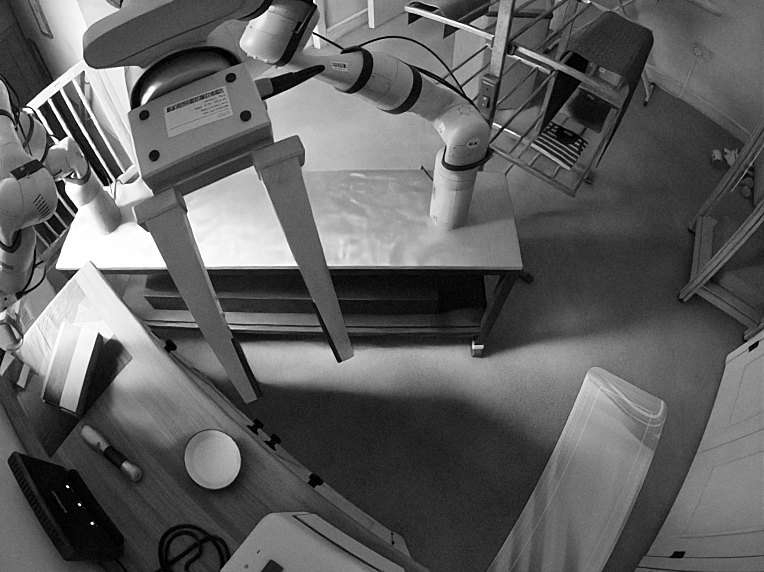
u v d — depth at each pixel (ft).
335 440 4.550
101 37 0.512
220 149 0.700
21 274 1.560
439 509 4.142
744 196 6.293
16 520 1.281
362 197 3.648
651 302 5.270
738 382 4.063
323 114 7.136
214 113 0.687
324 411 4.715
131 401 2.150
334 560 1.204
